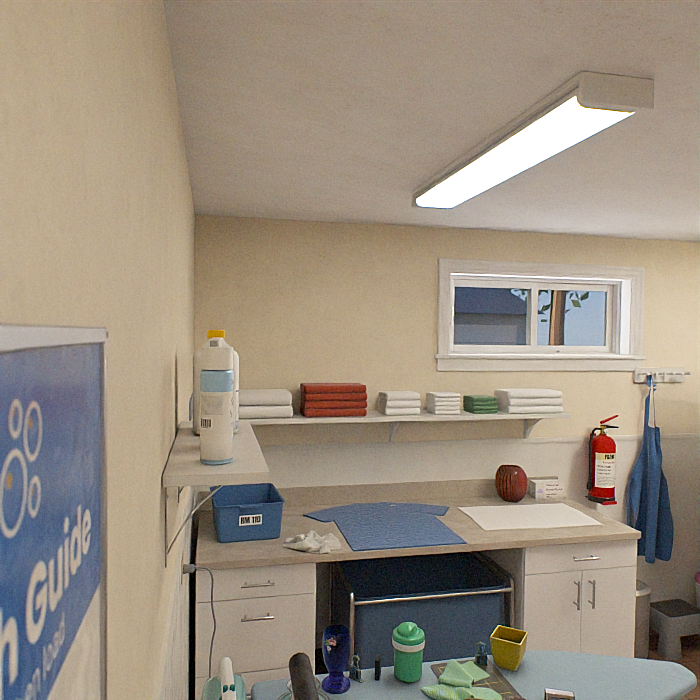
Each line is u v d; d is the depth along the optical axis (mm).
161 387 1122
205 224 3143
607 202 2727
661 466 3656
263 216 3163
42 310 334
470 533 2868
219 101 1590
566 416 3335
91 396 450
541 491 3483
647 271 3742
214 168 2244
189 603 2575
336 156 2071
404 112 1652
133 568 732
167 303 1259
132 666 728
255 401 2970
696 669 3366
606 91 1390
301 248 3258
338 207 2912
